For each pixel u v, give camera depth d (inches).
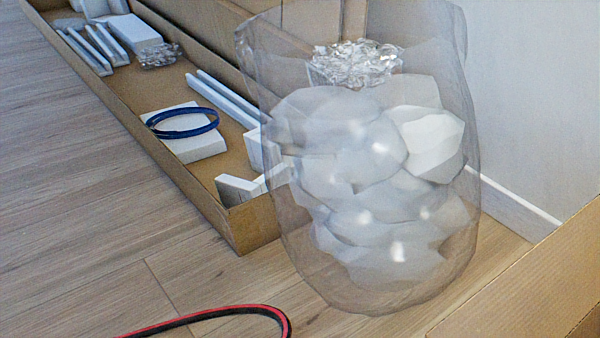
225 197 50.11
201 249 48.16
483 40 45.70
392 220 38.99
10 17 94.93
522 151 47.24
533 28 41.26
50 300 42.88
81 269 45.73
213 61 73.59
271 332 40.95
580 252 29.14
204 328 41.07
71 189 54.80
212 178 56.69
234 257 47.45
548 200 47.12
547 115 43.51
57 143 61.80
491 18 44.08
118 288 44.11
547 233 47.84
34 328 40.62
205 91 70.36
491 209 52.57
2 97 70.52
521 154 47.47
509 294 25.30
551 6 39.28
